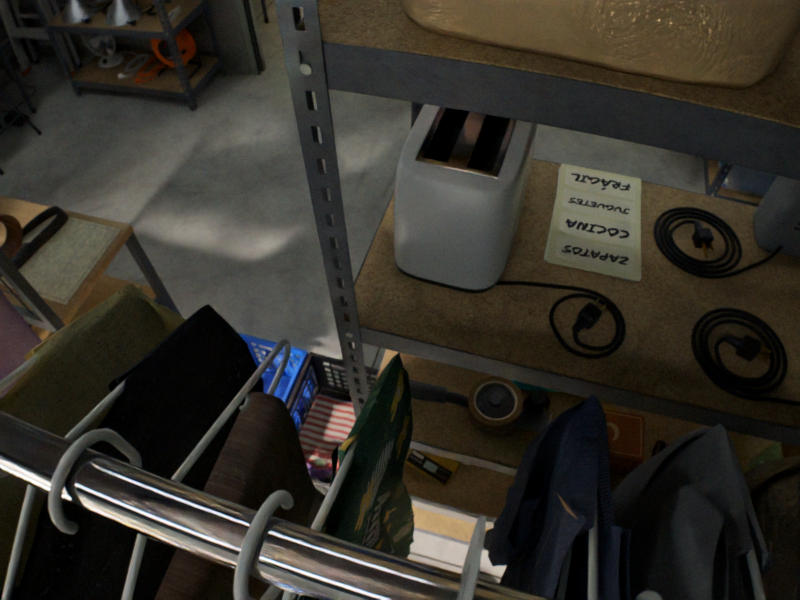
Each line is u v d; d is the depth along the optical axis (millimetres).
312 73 451
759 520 563
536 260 831
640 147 2862
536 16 379
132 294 594
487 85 417
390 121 3000
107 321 552
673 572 391
